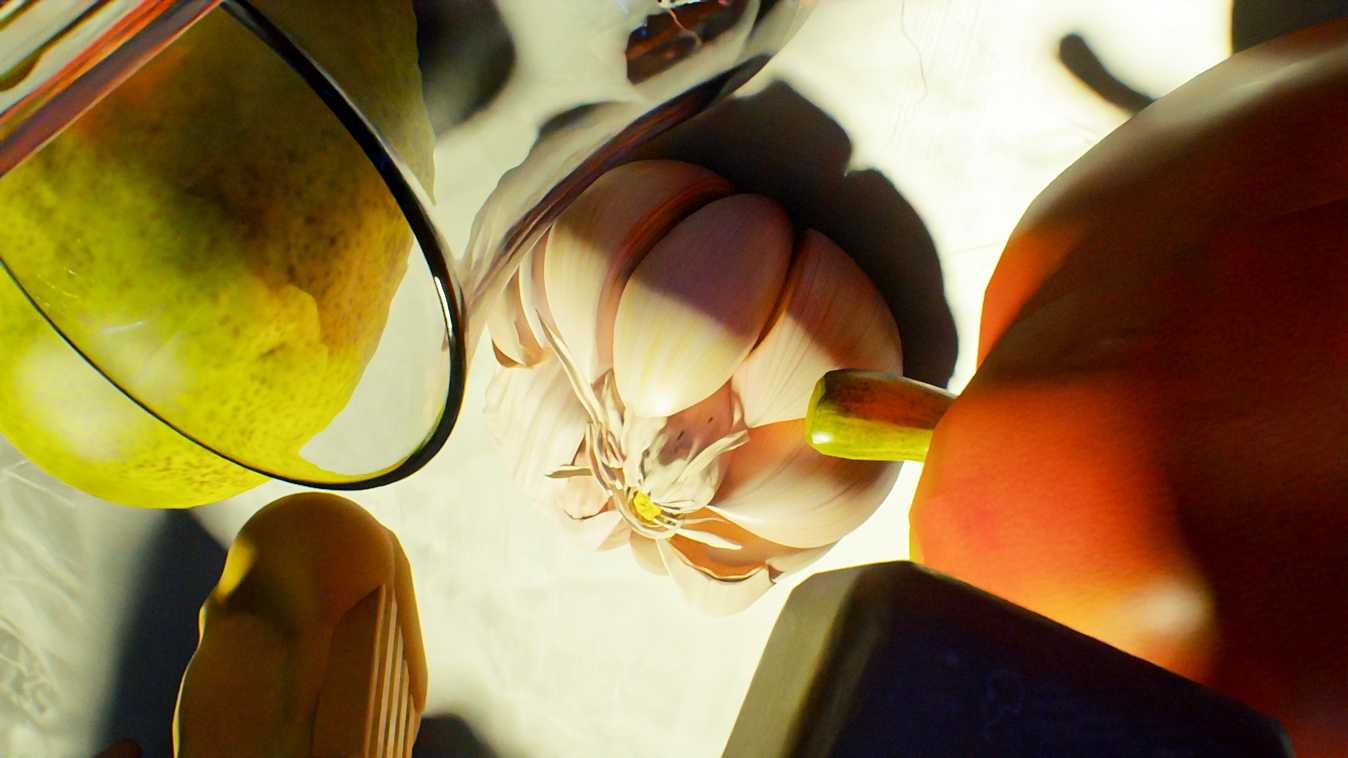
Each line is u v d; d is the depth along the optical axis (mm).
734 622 361
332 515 255
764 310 282
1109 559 192
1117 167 211
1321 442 179
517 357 299
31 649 508
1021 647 112
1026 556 200
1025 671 111
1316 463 179
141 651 479
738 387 287
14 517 471
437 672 420
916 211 285
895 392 253
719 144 296
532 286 295
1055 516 196
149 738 505
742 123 292
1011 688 111
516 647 400
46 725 530
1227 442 183
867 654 111
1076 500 194
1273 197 191
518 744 421
